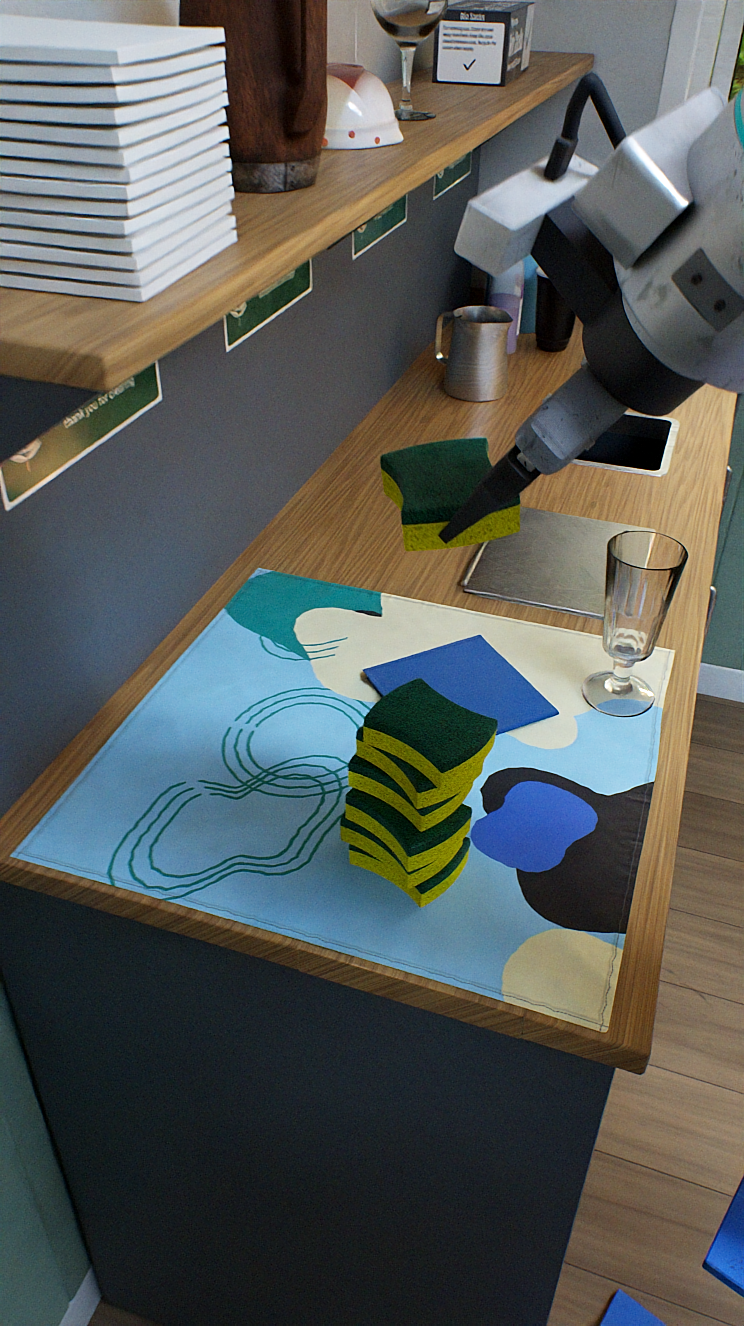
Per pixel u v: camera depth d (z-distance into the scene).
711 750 2.397
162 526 1.072
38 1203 1.187
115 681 1.044
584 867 0.868
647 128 0.395
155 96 0.618
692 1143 1.622
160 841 0.882
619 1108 1.665
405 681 1.063
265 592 1.216
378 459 1.531
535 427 0.457
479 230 0.442
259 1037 0.900
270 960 0.816
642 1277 1.462
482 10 1.436
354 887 0.845
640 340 0.444
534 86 1.488
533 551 1.294
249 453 1.248
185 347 1.041
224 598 1.205
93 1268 1.379
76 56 0.551
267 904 0.828
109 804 0.918
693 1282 1.459
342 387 1.524
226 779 0.947
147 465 1.016
